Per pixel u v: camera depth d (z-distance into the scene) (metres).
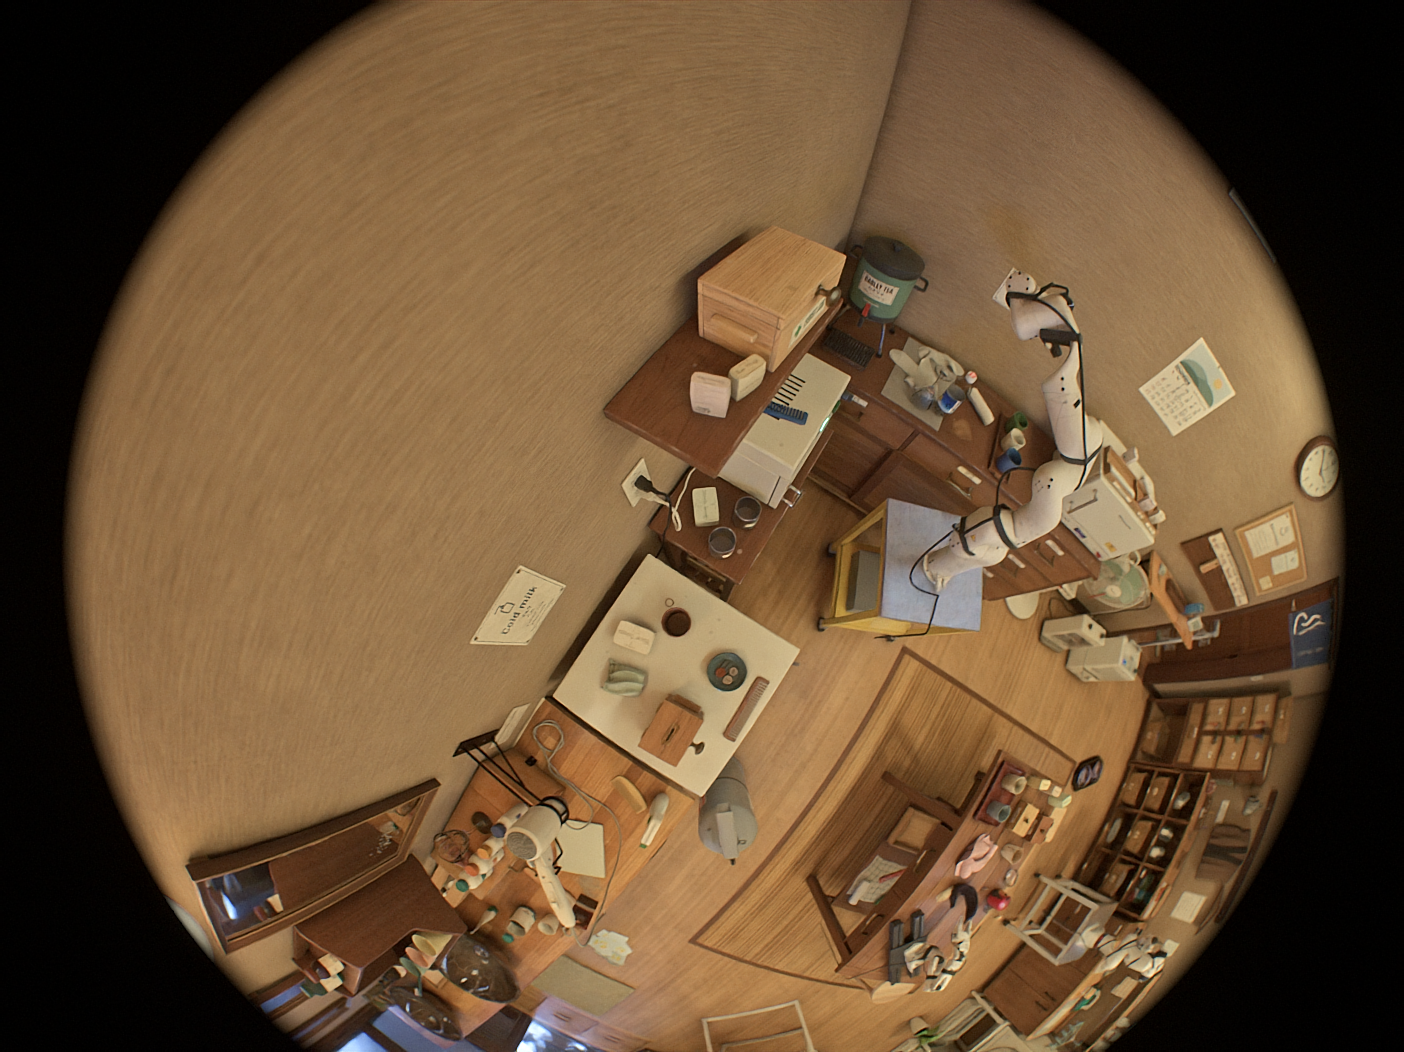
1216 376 0.312
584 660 0.923
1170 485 0.734
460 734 0.612
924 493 1.412
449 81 0.067
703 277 0.432
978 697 1.666
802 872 1.465
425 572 0.357
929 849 0.934
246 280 0.061
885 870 1.283
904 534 1.146
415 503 0.299
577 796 0.920
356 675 0.301
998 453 1.085
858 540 1.884
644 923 1.384
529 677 0.817
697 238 0.423
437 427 0.279
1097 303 0.574
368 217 0.109
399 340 0.195
